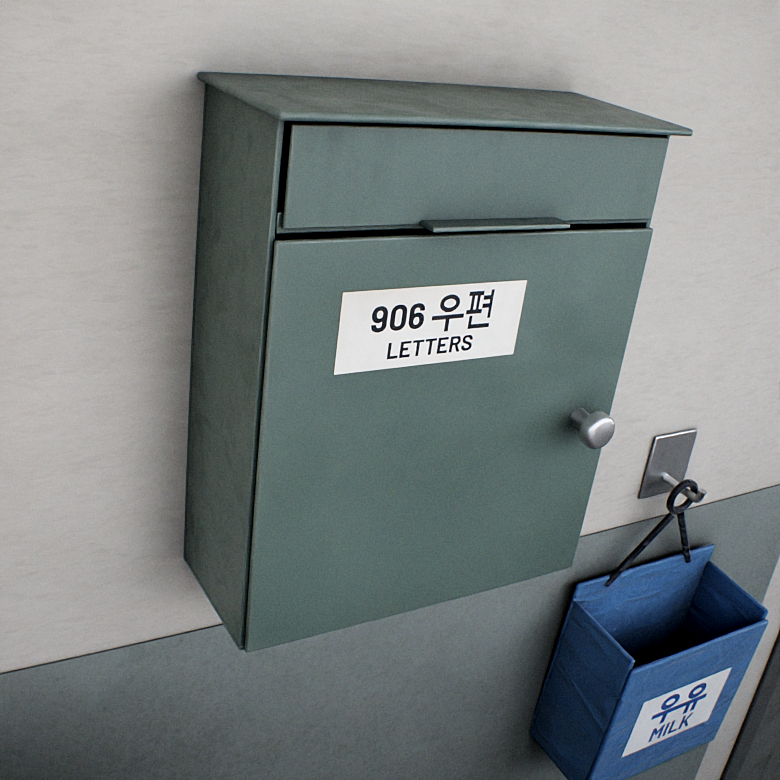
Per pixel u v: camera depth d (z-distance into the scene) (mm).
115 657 715
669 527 1010
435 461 634
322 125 493
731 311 912
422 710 931
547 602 957
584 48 695
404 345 579
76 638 692
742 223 866
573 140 579
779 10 777
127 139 559
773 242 901
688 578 1048
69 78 527
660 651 1100
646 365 881
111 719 739
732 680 1015
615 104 732
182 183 588
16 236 550
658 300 852
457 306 587
